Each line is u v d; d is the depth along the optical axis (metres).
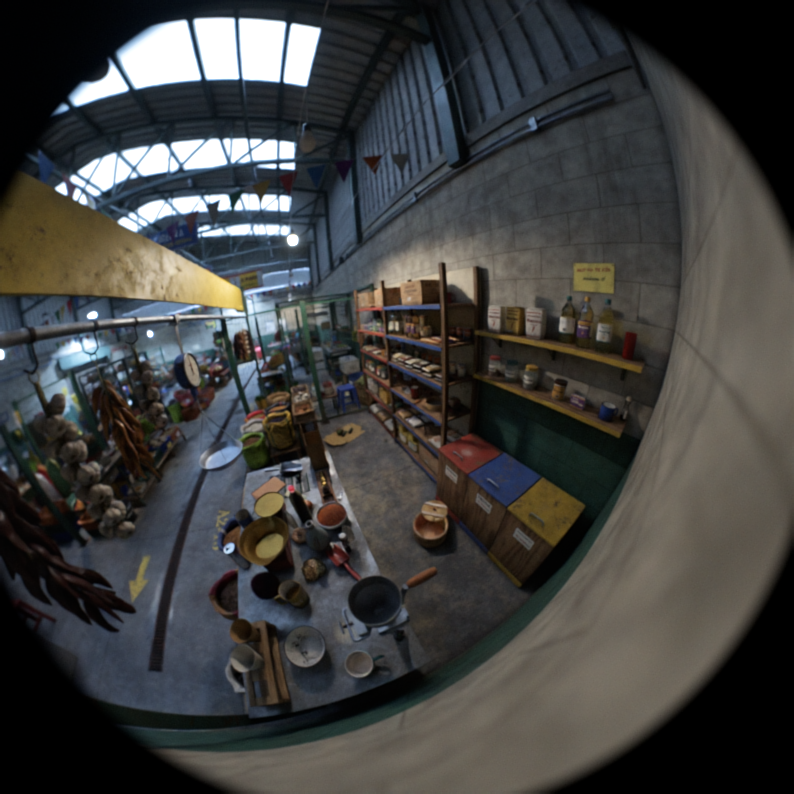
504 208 1.102
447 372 1.645
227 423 3.920
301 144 0.551
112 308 5.319
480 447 1.713
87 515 1.101
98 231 0.228
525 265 1.151
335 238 5.160
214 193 3.708
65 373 2.936
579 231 0.756
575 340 1.003
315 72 1.111
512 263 1.233
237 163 1.956
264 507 0.938
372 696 0.540
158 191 2.540
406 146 1.732
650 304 0.562
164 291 0.683
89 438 1.657
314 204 5.332
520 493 1.201
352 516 1.024
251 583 0.583
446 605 1.074
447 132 1.036
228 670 0.413
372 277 3.389
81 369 3.741
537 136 0.639
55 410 0.153
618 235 0.582
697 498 0.054
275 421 2.335
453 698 0.126
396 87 1.304
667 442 0.197
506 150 0.854
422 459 2.450
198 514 1.777
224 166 1.883
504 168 0.943
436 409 2.035
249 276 6.550
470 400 1.995
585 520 1.039
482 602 1.042
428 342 1.773
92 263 0.240
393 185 2.237
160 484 2.114
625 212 0.497
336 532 0.932
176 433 3.007
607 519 0.455
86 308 3.794
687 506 0.062
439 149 1.394
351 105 1.789
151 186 1.419
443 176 1.418
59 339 2.586
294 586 0.621
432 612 1.041
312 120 2.099
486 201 1.196
